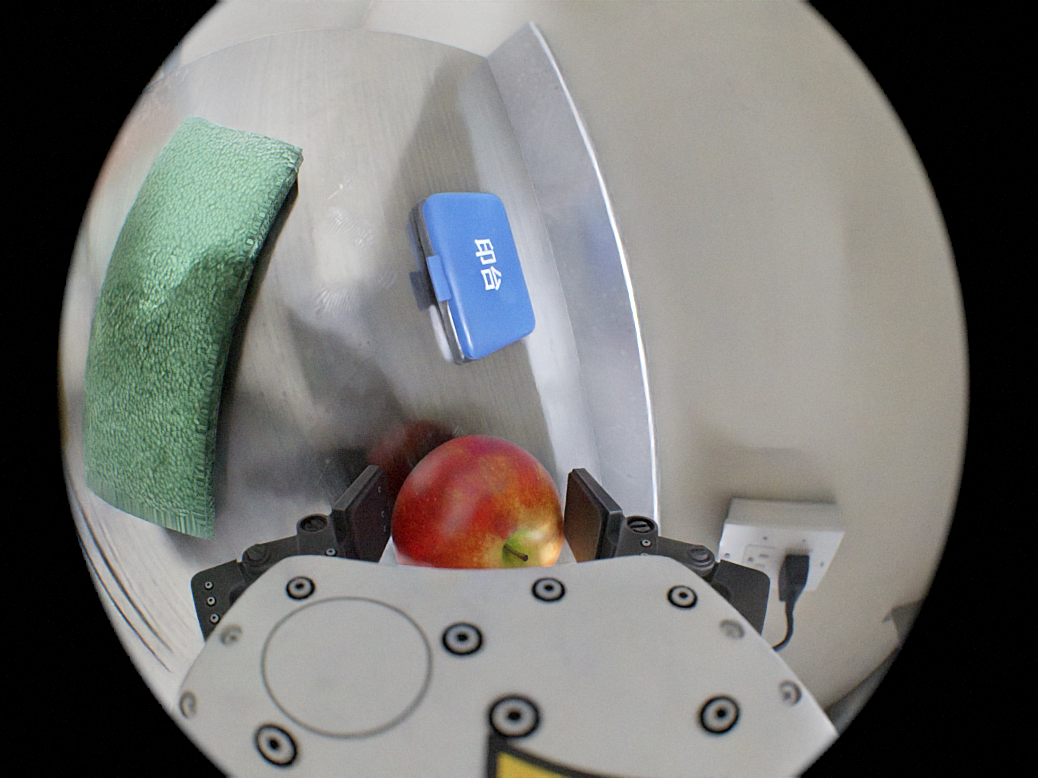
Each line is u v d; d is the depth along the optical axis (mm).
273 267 89
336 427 112
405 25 211
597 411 249
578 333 234
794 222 101
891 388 64
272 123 71
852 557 93
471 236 147
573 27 124
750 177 111
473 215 148
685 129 126
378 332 127
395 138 124
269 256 87
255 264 82
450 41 195
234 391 79
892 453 64
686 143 131
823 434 122
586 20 114
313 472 103
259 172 63
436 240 133
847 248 75
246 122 59
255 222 67
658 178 157
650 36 96
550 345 217
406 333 138
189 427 52
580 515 103
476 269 150
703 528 227
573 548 107
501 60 162
